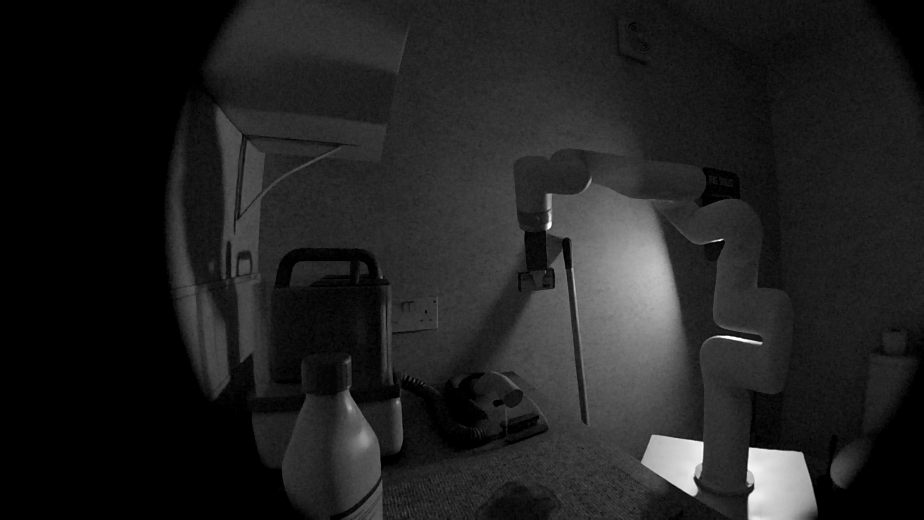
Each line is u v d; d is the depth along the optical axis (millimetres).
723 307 683
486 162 995
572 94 1169
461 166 958
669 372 1300
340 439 230
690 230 788
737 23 1553
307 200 763
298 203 753
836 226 1553
